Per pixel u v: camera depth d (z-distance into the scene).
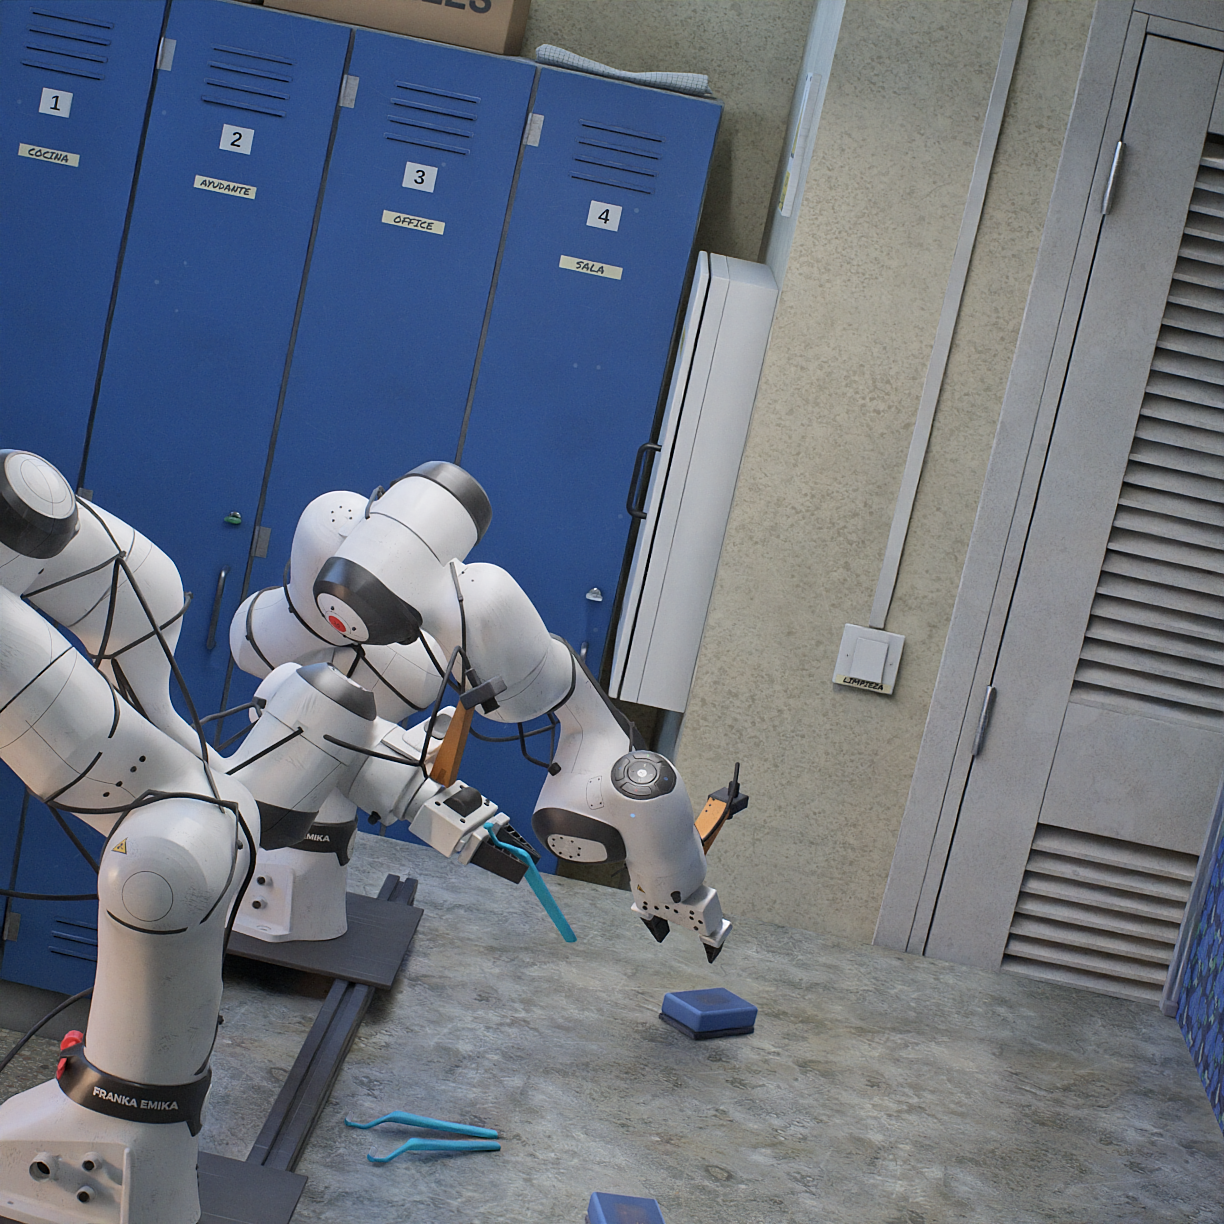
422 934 3.413
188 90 4.322
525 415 4.405
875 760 3.845
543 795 3.044
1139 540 3.780
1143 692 3.808
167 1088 2.320
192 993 2.304
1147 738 3.816
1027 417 3.735
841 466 3.768
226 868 2.259
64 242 4.374
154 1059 2.312
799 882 3.883
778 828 3.868
